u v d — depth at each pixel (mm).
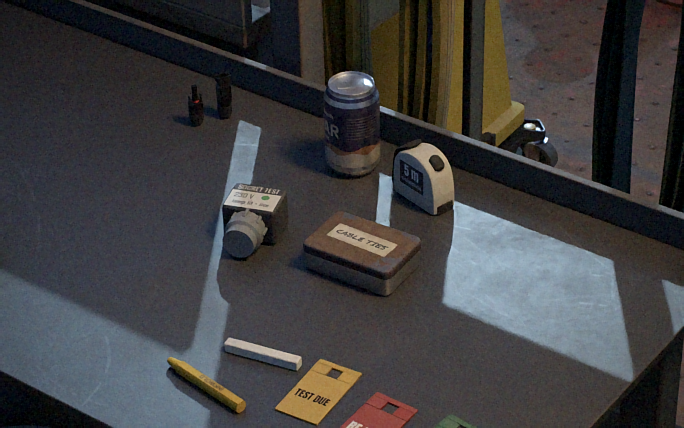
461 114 3418
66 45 2441
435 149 2076
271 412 1803
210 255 2029
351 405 1809
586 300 1943
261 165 2181
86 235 2068
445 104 2413
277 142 2224
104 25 2443
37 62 2404
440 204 2077
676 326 1902
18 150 2223
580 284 1967
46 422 2663
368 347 1885
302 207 2104
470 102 3013
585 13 4214
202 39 2462
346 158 2130
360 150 2125
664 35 4116
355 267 1954
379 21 2779
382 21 2787
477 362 1860
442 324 1914
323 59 2390
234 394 1809
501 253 2018
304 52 2348
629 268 1989
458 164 2163
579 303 1939
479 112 3051
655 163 3676
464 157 2151
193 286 1981
